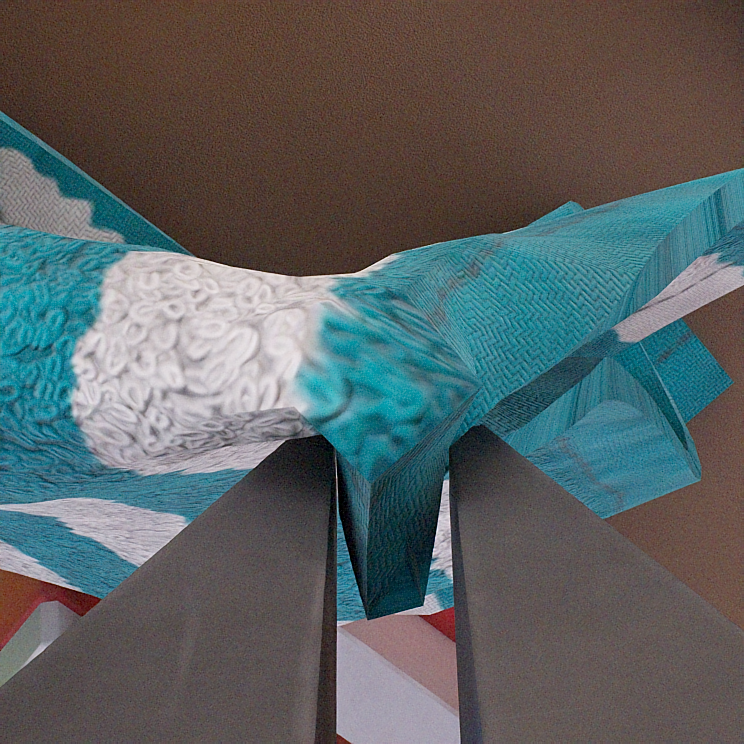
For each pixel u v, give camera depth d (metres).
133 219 0.229
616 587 0.105
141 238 0.230
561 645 0.099
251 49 0.235
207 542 0.113
